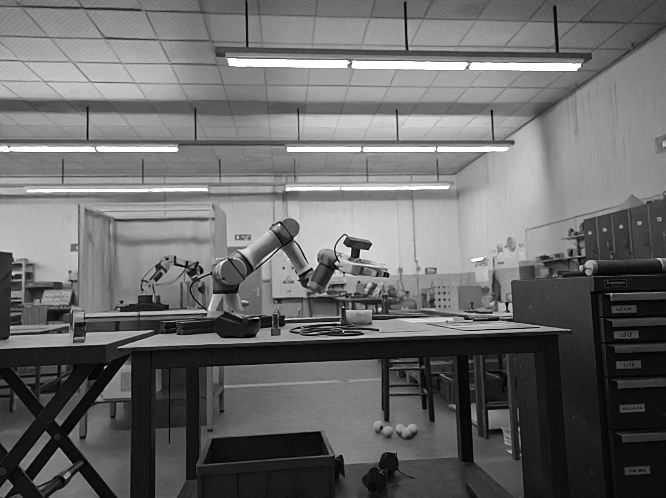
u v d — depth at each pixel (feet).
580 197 24.601
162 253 13.226
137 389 4.134
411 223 41.368
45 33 18.291
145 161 35.819
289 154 35.040
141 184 34.766
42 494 4.531
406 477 6.110
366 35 19.052
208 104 25.495
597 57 21.534
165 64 20.929
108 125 28.157
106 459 9.387
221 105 25.689
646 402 4.876
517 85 24.263
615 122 21.949
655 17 18.471
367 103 25.935
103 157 34.527
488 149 27.295
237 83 23.027
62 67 21.033
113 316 11.068
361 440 10.068
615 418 4.832
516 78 23.406
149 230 13.244
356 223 40.917
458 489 5.707
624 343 4.907
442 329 4.871
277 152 34.459
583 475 5.177
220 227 12.245
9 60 20.309
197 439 6.334
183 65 21.110
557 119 26.504
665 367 4.925
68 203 38.845
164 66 21.143
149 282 11.461
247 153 34.480
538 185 28.581
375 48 20.092
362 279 40.571
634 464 4.812
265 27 18.277
